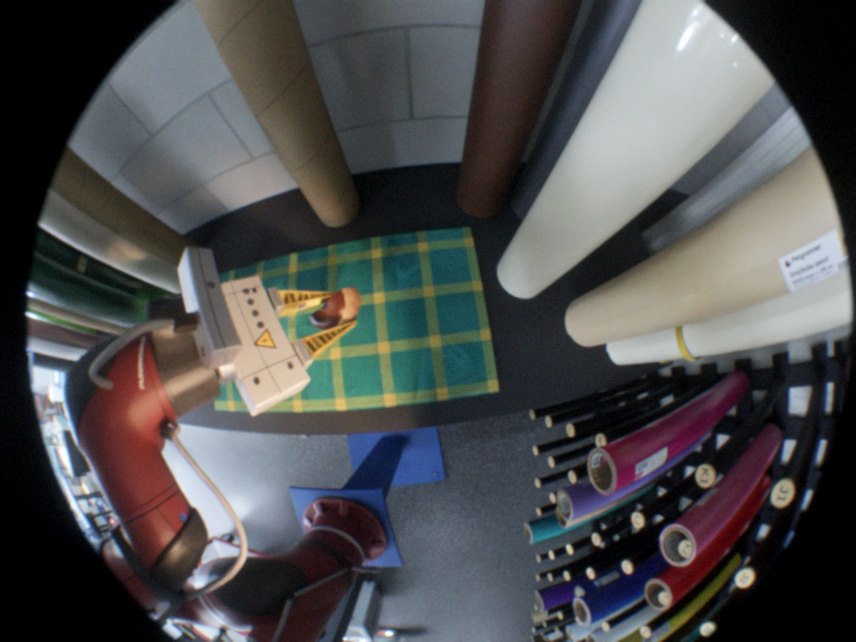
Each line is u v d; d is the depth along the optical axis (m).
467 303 0.412
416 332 0.401
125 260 0.132
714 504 0.172
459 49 0.218
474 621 0.956
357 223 0.437
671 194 0.540
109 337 0.356
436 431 1.261
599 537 0.416
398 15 0.152
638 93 0.072
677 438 0.314
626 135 0.101
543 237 0.251
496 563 1.098
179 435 1.143
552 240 0.243
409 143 0.406
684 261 0.158
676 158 0.088
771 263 0.064
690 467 0.558
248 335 0.206
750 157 0.206
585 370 0.398
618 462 0.315
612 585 0.287
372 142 0.387
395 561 0.425
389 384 0.384
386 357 0.392
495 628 0.927
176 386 0.122
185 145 0.216
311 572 0.213
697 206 0.504
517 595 1.023
